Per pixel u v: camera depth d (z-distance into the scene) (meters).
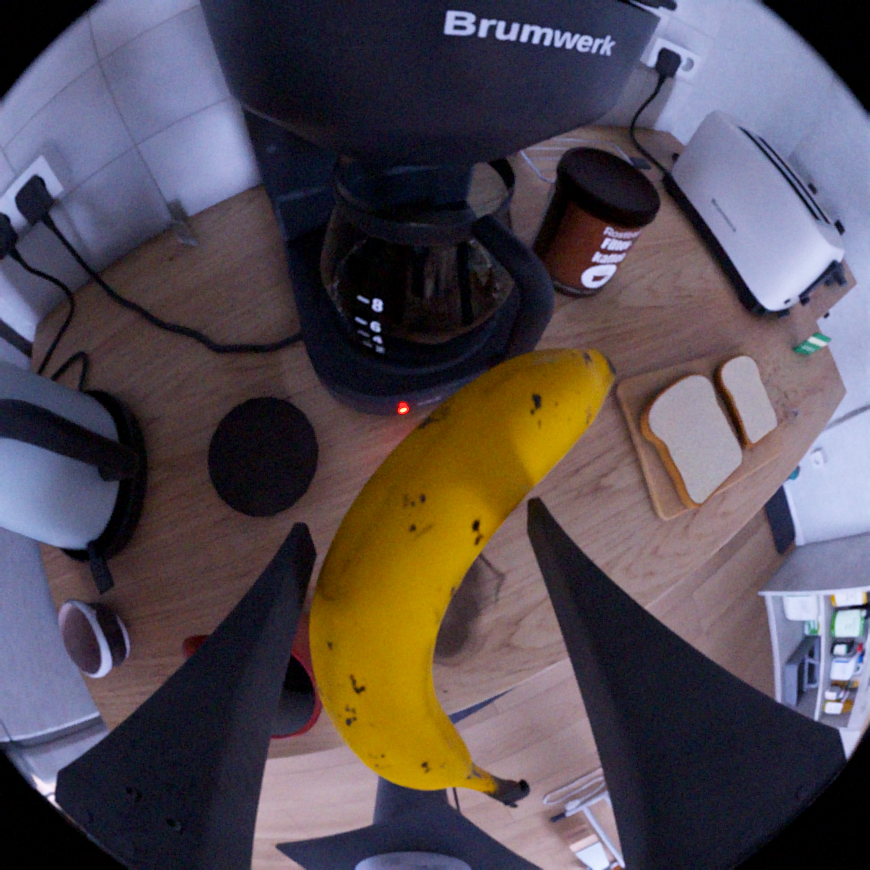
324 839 0.212
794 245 0.273
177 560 0.293
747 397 0.339
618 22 0.052
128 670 0.252
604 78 0.079
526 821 0.869
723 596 1.143
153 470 0.314
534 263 0.174
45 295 0.330
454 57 0.068
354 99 0.083
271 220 0.397
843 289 0.548
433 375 0.305
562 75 0.075
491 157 0.133
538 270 0.175
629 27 0.054
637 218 0.255
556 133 0.108
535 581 0.305
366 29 0.058
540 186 0.430
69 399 0.232
